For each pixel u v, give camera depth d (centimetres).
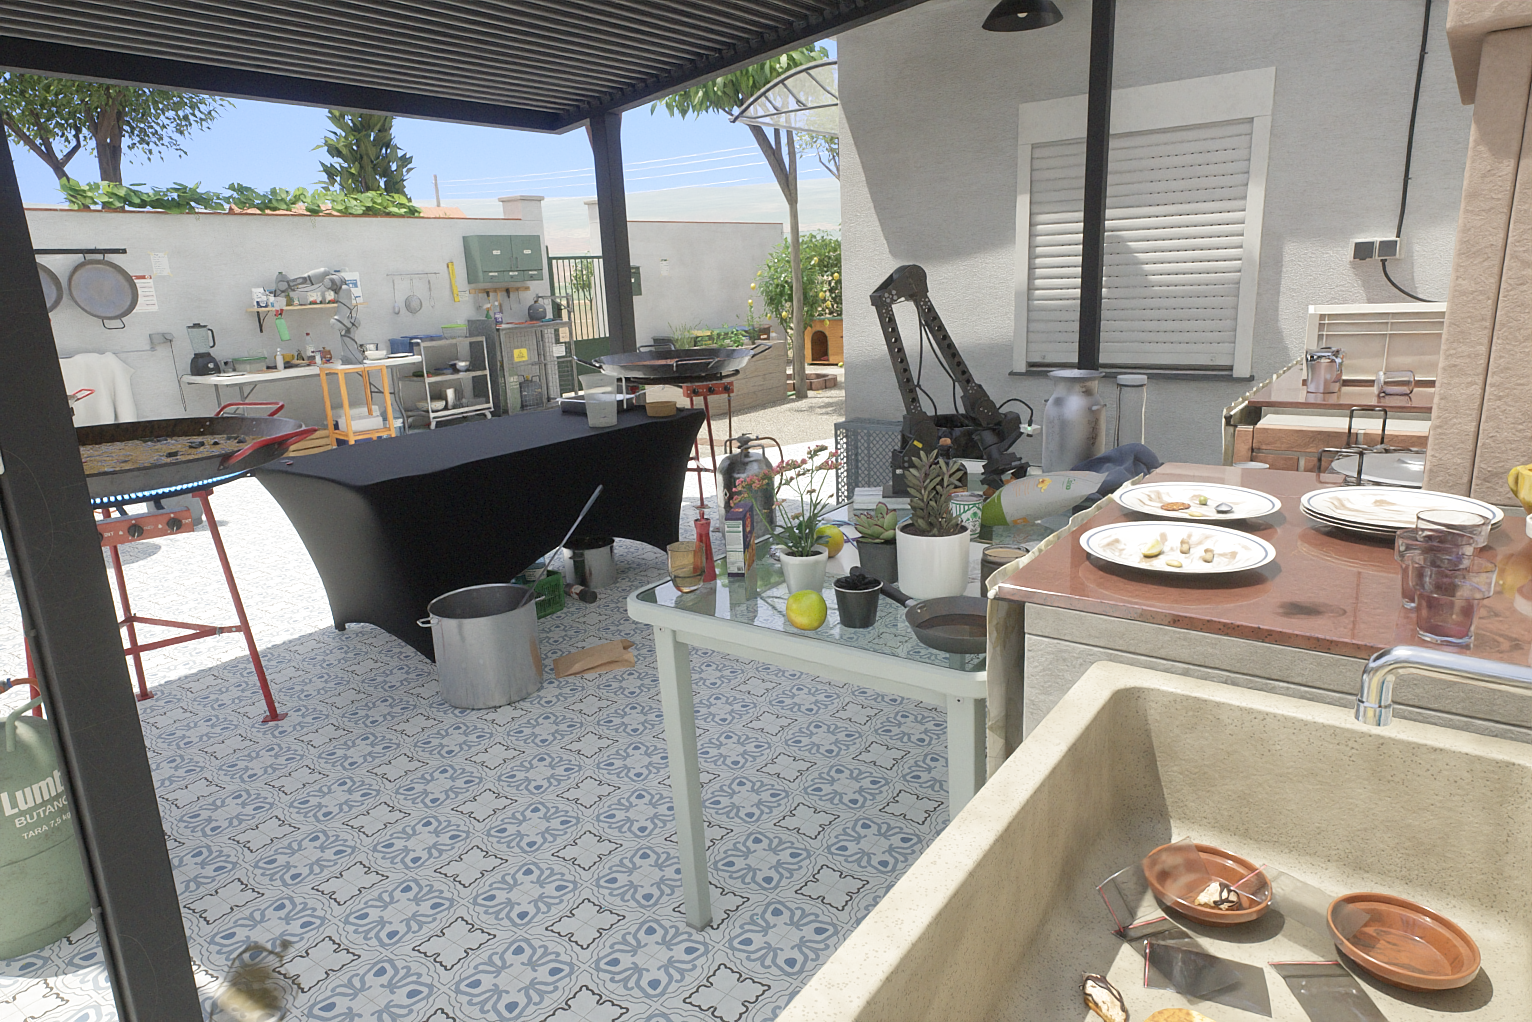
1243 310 414.8
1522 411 158.2
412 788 276.6
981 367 493.0
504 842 248.0
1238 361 420.3
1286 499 172.3
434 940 212.8
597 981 198.1
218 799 276.1
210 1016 194.2
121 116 856.5
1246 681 118.3
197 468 270.2
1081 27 430.4
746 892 223.7
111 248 742.7
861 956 75.4
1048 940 103.8
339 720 322.0
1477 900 104.5
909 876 84.8
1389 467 211.1
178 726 323.6
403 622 363.6
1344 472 212.7
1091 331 425.1
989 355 489.1
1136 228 433.6
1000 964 94.0
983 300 484.4
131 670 373.6
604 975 199.7
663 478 448.1
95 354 734.0
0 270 107.6
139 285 760.8
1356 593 125.3
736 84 891.3
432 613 333.3
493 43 443.1
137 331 763.2
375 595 365.2
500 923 217.2
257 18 376.3
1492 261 156.2
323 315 883.4
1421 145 370.9
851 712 310.3
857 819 250.8
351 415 850.7
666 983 196.6
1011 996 95.8
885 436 534.8
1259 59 394.6
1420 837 106.4
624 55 485.3
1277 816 114.6
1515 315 156.0
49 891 214.9
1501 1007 94.1
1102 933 106.1
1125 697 120.5
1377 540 146.8
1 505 112.7
